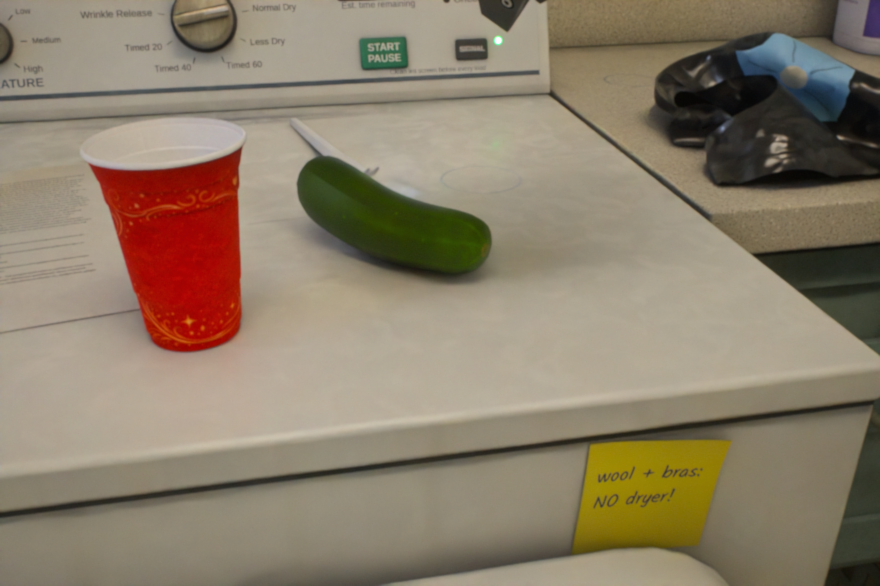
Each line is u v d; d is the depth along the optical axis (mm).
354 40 896
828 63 748
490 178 701
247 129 829
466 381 430
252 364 445
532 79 938
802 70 754
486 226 519
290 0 878
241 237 593
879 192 670
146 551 408
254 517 412
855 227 665
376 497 421
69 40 845
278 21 879
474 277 536
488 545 451
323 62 893
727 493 469
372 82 906
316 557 431
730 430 448
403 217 525
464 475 426
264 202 653
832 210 654
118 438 388
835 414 459
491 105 906
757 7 1205
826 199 656
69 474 376
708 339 467
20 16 833
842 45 1173
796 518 489
